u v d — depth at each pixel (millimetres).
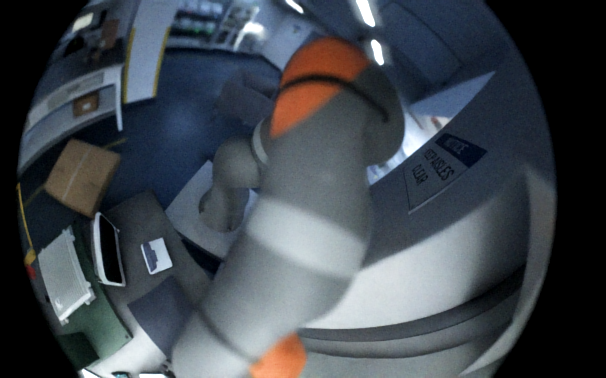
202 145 1858
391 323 267
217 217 681
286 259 118
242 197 656
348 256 124
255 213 149
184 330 109
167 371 143
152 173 1321
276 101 172
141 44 856
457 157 223
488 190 109
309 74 133
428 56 1657
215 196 614
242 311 104
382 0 1179
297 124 139
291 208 128
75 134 724
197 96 2248
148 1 446
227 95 1752
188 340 95
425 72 2341
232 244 748
